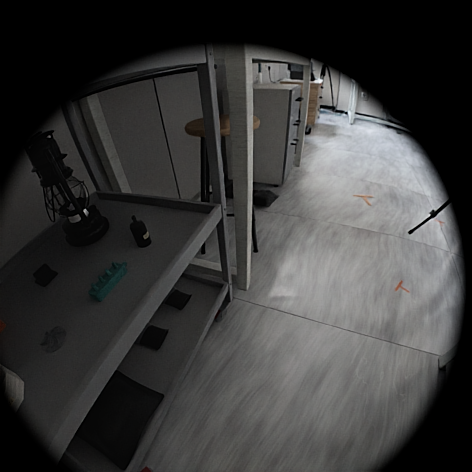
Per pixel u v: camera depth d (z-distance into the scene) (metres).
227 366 0.789
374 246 1.132
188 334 0.665
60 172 0.364
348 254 1.107
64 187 0.382
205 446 0.629
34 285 0.436
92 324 0.358
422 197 1.455
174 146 1.150
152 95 0.887
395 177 1.677
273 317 0.905
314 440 0.610
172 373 0.591
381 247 1.123
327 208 1.399
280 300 0.958
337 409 0.659
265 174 1.578
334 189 1.564
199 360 0.813
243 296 0.989
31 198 0.582
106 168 0.773
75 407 0.251
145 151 0.970
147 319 0.361
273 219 1.360
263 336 0.854
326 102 3.708
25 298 0.413
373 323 0.842
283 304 0.943
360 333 0.821
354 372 0.728
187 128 0.794
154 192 1.114
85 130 0.672
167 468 0.593
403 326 0.816
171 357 0.622
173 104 1.033
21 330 0.360
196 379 0.768
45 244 0.537
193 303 0.740
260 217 1.386
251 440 0.630
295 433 0.629
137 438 0.471
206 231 0.487
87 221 0.443
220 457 0.606
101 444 0.444
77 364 0.311
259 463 0.587
